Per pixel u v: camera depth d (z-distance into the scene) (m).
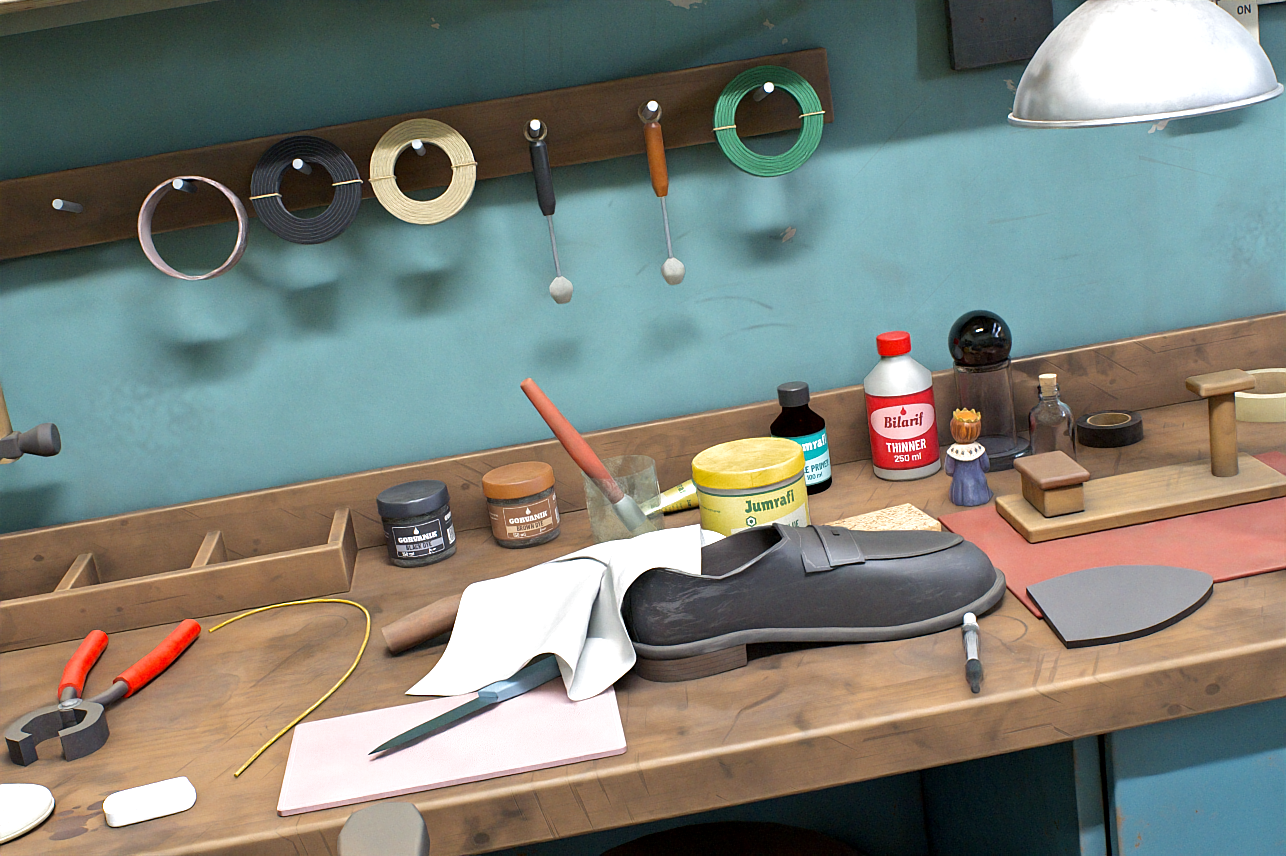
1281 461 1.402
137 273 1.487
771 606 1.170
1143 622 1.127
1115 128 1.553
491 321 1.536
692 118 1.482
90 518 1.542
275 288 1.505
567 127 1.472
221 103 1.456
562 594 1.254
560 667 1.178
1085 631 1.127
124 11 1.426
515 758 1.076
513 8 1.463
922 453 1.506
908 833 1.692
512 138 1.469
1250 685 1.087
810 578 1.172
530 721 1.127
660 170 1.452
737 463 1.365
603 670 1.175
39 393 1.506
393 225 1.502
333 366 1.530
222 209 1.457
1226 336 1.603
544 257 1.525
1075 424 1.603
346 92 1.466
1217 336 1.601
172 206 1.452
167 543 1.539
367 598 1.428
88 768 1.171
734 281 1.551
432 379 1.544
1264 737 1.124
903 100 1.524
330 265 1.505
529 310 1.537
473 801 1.046
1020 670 1.099
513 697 1.170
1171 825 1.134
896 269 1.566
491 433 1.564
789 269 1.554
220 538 1.531
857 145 1.530
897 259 1.563
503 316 1.536
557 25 1.471
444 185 1.476
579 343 1.551
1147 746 1.115
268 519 1.544
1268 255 1.604
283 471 1.551
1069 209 1.569
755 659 1.182
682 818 1.658
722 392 1.579
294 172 1.456
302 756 1.127
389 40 1.458
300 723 1.193
